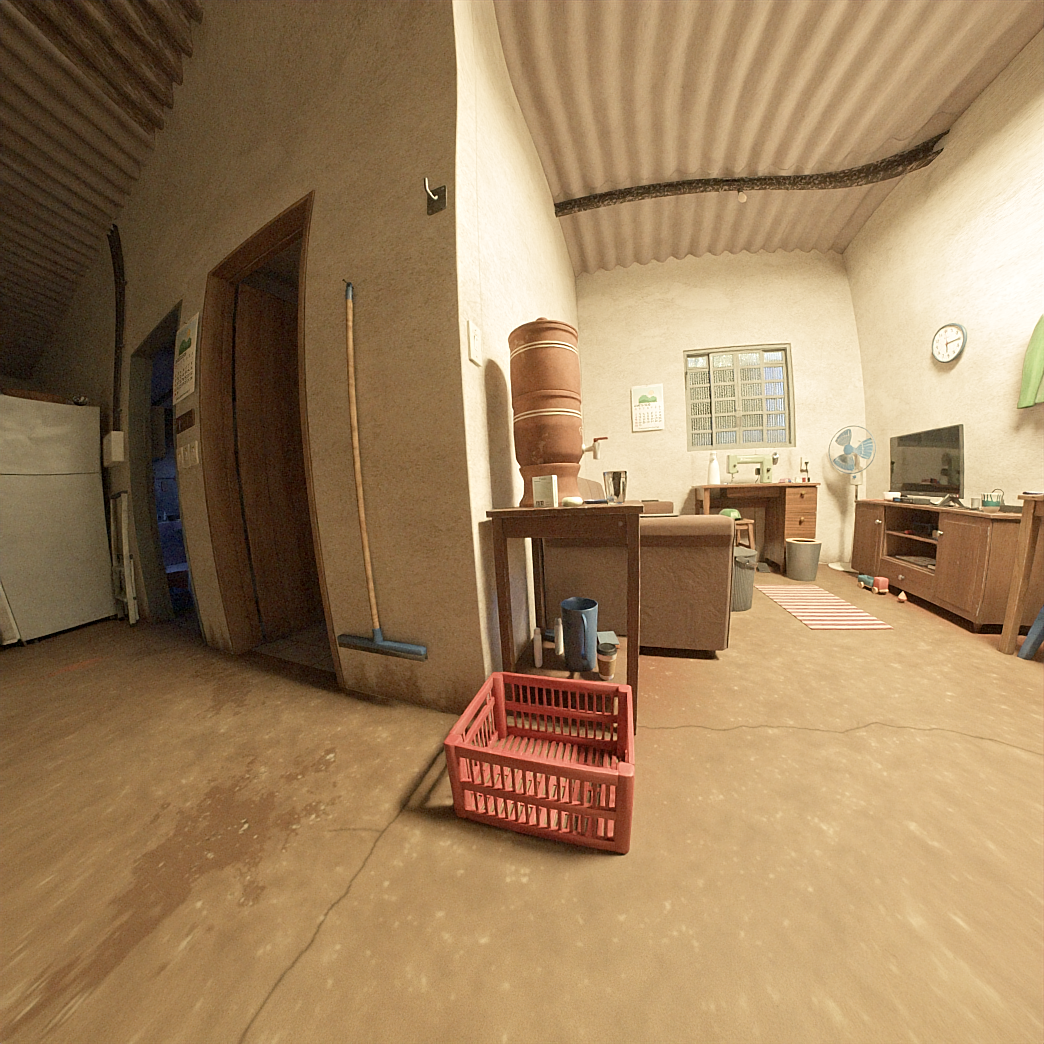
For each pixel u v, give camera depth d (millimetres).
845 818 539
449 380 874
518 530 928
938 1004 300
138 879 441
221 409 1394
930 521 1708
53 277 1880
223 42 973
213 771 747
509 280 1200
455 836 626
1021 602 891
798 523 2351
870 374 2237
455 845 605
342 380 994
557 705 1073
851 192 1588
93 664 1267
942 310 1371
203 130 1110
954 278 1275
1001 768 542
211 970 344
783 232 2122
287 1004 319
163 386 4151
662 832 604
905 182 1440
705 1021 298
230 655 1483
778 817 587
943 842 436
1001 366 1140
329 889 491
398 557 1023
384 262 882
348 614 1141
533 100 1299
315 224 948
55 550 1585
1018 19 1120
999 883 384
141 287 1519
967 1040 286
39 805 570
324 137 883
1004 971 322
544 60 1081
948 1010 298
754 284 2509
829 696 950
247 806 654
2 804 582
